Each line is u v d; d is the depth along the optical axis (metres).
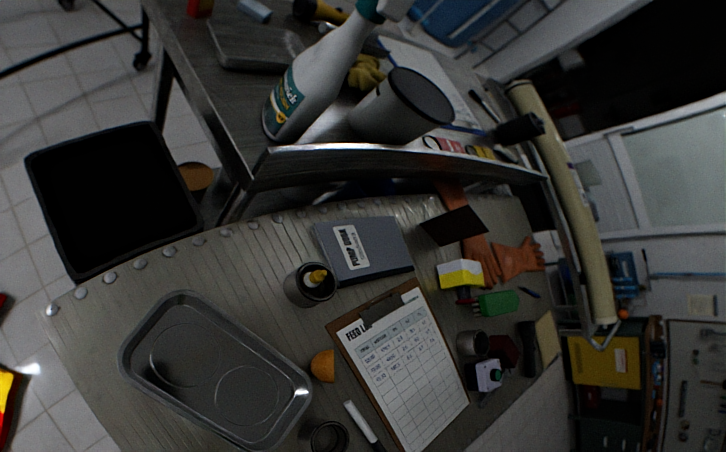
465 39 0.898
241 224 0.345
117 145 0.278
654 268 1.763
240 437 0.412
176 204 0.404
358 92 0.291
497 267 0.648
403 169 0.389
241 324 0.351
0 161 0.353
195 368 0.358
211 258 0.339
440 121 0.262
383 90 0.229
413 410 0.584
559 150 0.529
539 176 0.539
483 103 0.437
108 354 0.300
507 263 0.672
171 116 0.627
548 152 0.552
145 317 0.287
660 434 2.658
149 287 0.307
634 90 1.389
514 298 0.652
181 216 0.418
